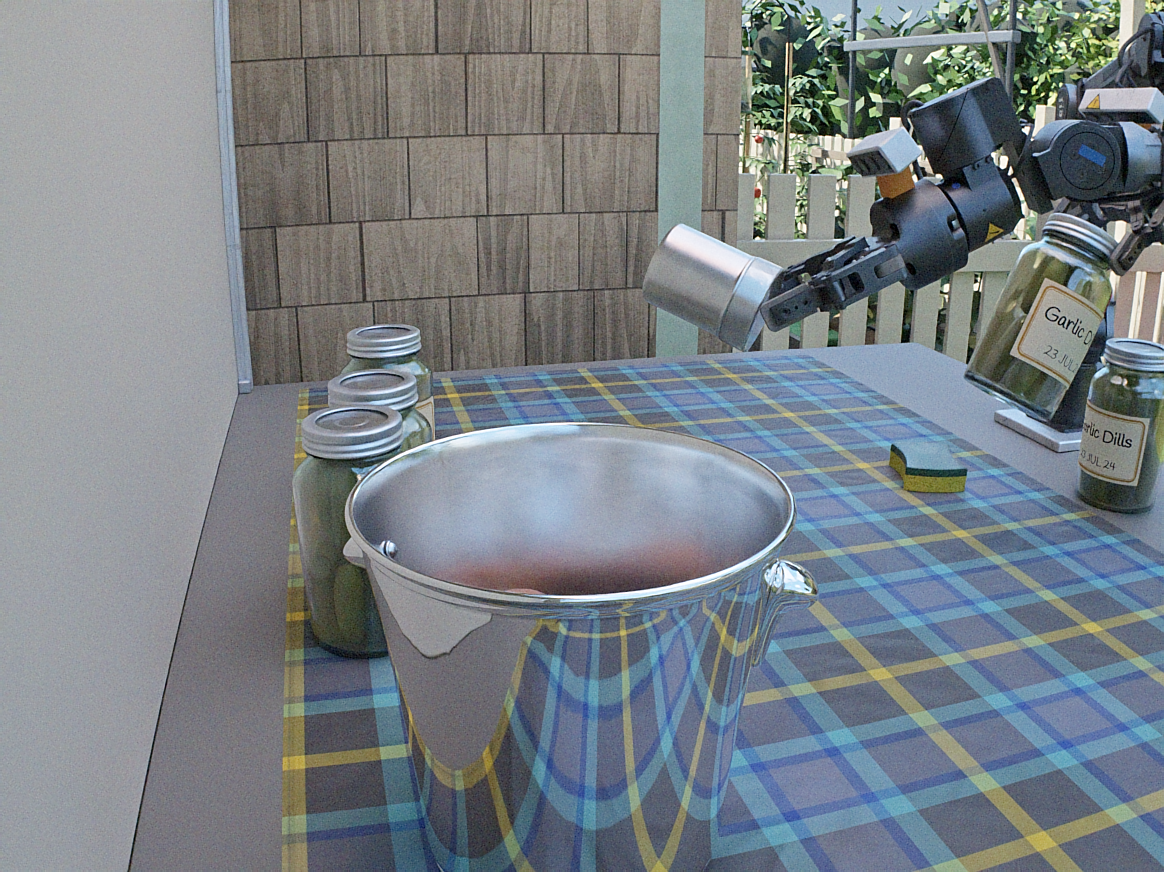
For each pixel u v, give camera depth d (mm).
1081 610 777
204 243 1109
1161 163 654
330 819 550
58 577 451
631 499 580
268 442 1192
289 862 513
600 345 1749
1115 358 944
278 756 607
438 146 1572
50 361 468
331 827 544
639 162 1660
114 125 634
